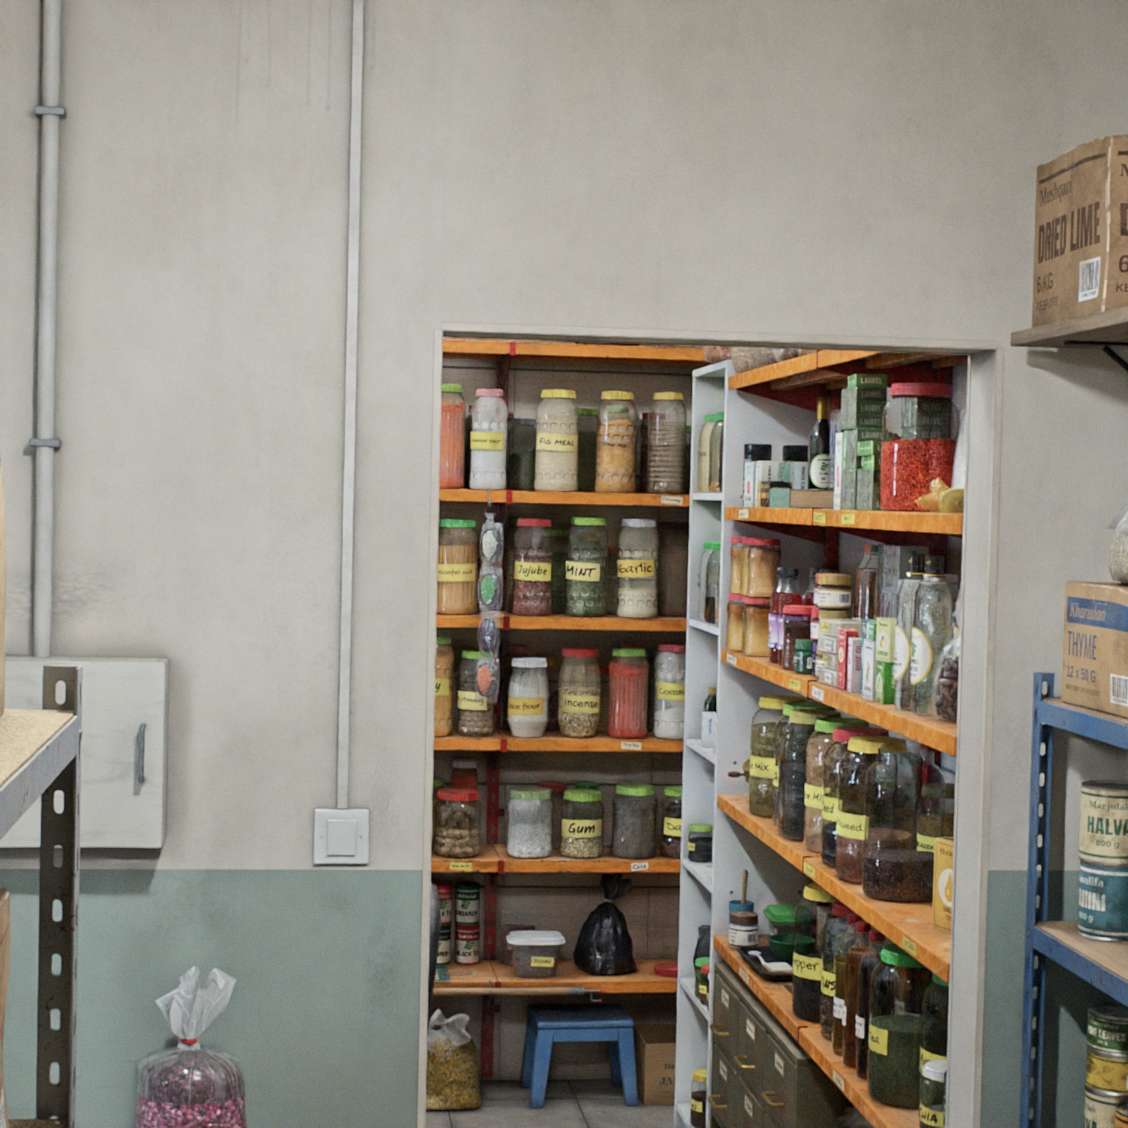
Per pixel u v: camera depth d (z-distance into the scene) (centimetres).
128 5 313.5
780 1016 472.4
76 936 183.8
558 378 642.2
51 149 309.5
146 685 307.7
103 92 313.5
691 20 324.2
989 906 335.4
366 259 319.3
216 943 320.1
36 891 316.4
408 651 322.2
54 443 310.9
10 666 305.1
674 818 622.8
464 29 319.9
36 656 312.1
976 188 330.9
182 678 318.0
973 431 343.2
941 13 329.2
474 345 606.6
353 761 321.8
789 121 326.7
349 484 318.9
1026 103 331.4
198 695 318.4
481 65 320.4
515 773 644.9
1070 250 304.0
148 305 315.4
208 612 318.2
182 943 319.5
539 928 647.6
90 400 314.8
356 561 320.7
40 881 184.5
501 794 644.6
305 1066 322.5
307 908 321.7
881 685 404.5
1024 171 331.8
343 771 320.4
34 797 153.1
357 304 318.2
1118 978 292.1
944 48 329.4
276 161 317.0
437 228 320.5
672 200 324.9
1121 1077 316.4
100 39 313.1
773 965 505.5
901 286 330.0
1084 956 305.2
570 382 642.7
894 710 392.7
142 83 314.1
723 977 538.6
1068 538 334.9
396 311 320.1
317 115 317.6
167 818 318.5
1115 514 335.7
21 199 312.5
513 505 641.8
